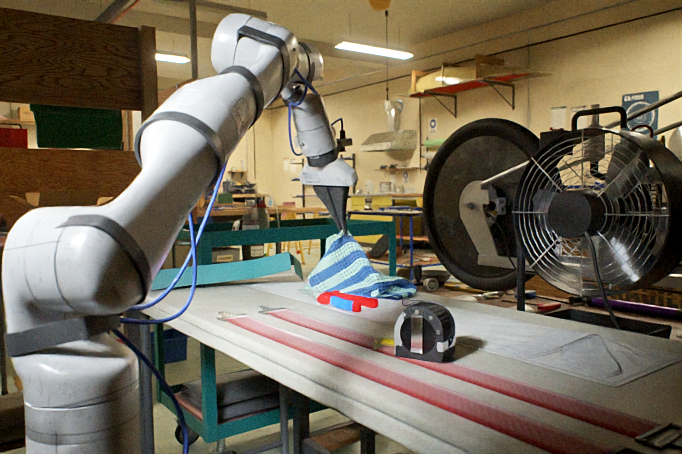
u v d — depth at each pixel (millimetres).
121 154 3675
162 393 2166
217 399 1917
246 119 673
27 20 1455
